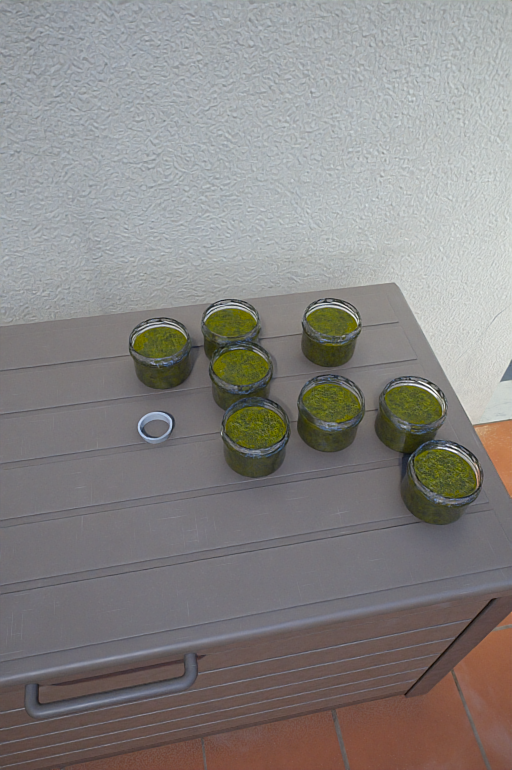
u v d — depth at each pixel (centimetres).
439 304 112.3
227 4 67.0
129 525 68.1
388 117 81.2
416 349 87.8
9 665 58.3
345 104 78.6
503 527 69.2
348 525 68.7
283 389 81.9
